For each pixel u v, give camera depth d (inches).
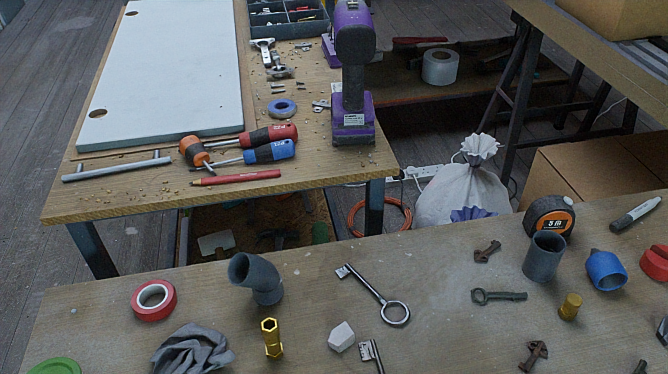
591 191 54.00
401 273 28.66
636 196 33.26
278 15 48.23
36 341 25.78
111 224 72.40
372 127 32.42
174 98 37.11
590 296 27.10
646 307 26.46
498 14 130.25
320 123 35.51
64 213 28.79
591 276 27.28
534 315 26.25
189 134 33.87
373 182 33.14
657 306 26.49
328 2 64.59
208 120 34.62
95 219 30.72
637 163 57.57
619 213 32.04
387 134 88.52
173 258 55.16
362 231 70.05
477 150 60.10
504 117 74.96
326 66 42.37
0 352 56.56
